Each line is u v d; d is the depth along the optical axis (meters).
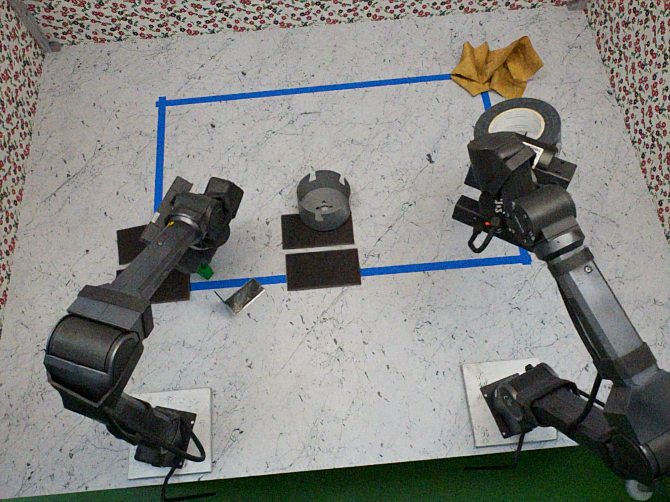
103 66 1.313
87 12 1.254
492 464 1.601
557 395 0.785
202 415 0.977
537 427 0.959
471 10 1.349
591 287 0.586
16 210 1.148
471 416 0.968
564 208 0.596
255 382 1.012
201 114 1.252
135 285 0.661
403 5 1.316
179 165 1.199
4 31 1.161
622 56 1.207
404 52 1.313
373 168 1.187
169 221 0.785
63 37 1.316
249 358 1.030
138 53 1.327
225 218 0.868
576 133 1.213
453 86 1.270
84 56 1.326
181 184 0.908
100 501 1.581
